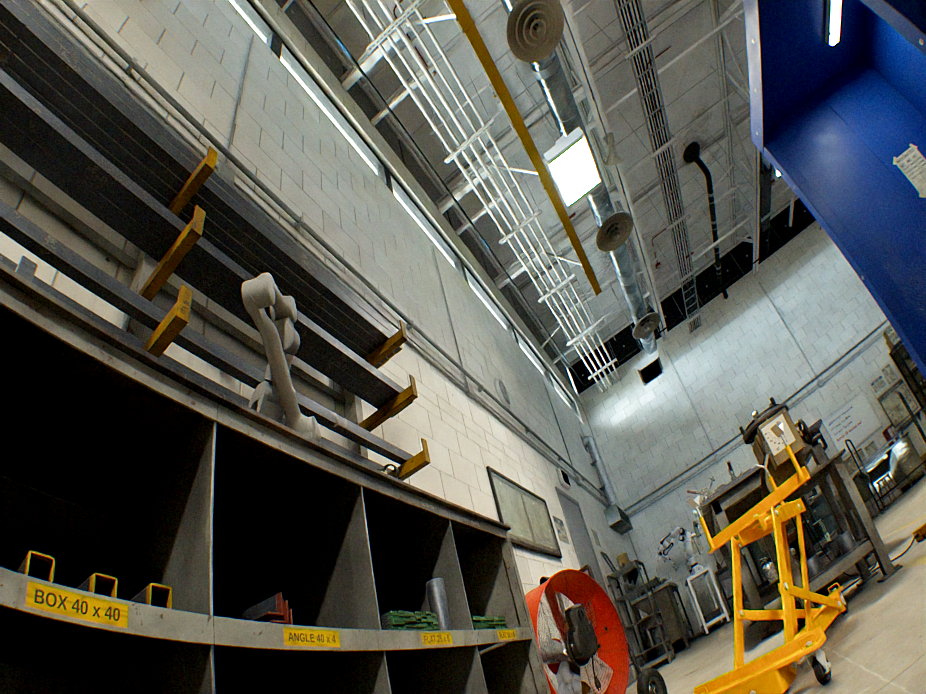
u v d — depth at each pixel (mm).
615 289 10282
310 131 3550
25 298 550
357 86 5508
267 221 1851
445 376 3971
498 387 5166
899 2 1207
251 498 1143
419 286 4356
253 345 1950
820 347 8632
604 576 6016
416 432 3063
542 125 5914
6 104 865
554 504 5309
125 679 729
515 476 4492
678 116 7462
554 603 2152
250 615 861
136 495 938
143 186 1469
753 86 2616
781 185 9004
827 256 9124
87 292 1288
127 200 1192
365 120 5077
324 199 3282
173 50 2224
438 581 1366
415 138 6435
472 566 1927
